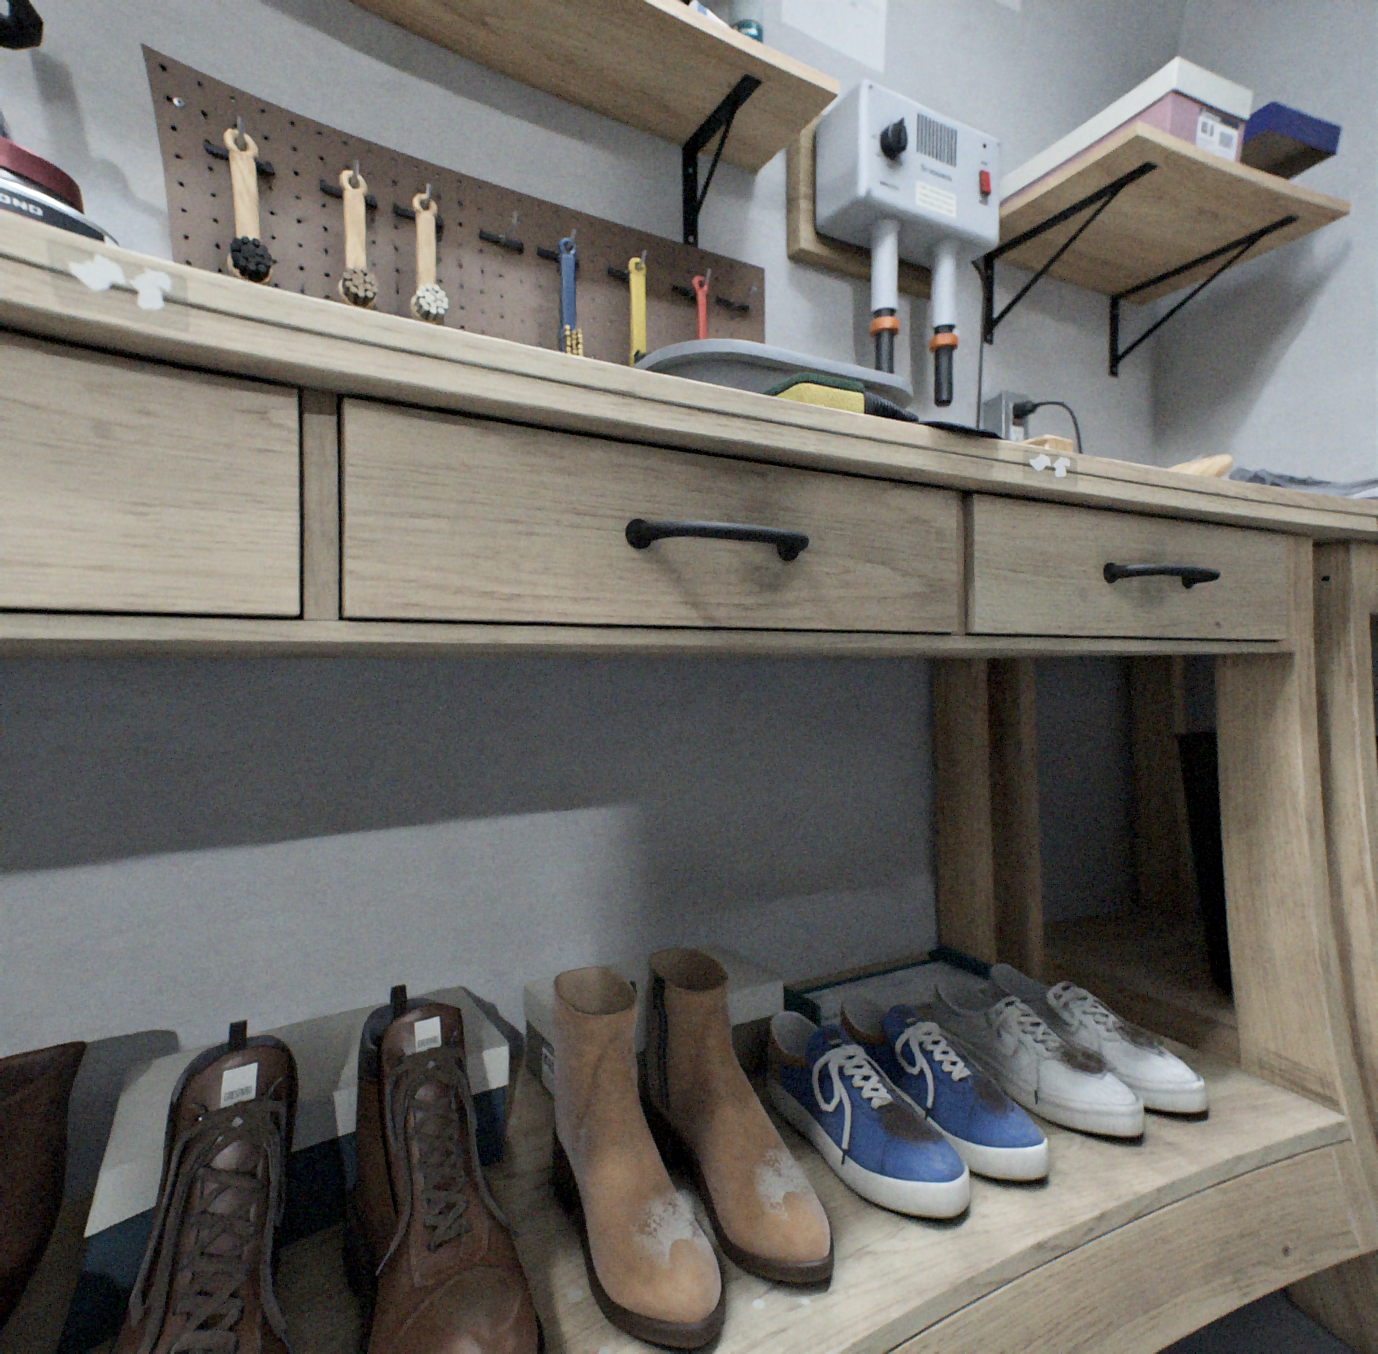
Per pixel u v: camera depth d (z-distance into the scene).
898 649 0.769
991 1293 0.736
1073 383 1.752
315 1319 0.703
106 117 0.934
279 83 1.011
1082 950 1.497
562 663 1.159
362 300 0.964
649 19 1.051
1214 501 0.883
